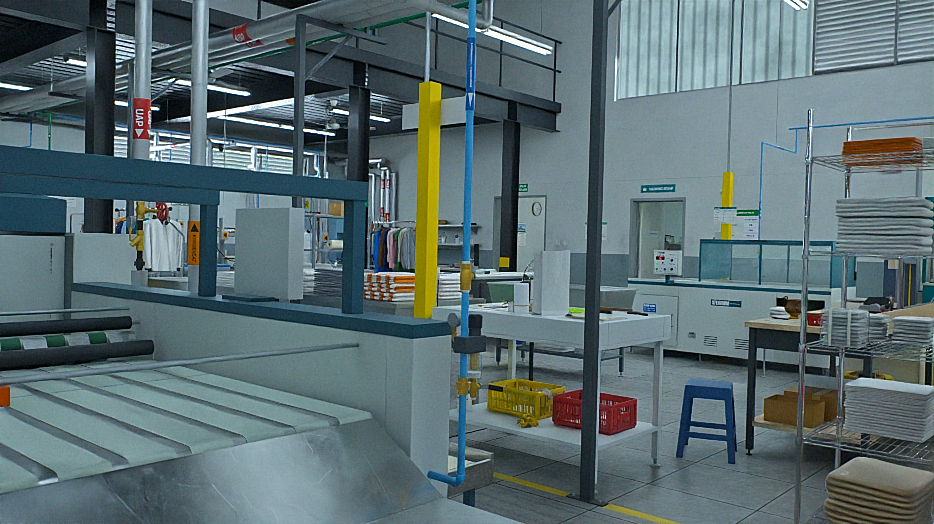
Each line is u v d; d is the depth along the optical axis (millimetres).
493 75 14283
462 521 1863
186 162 14391
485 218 14405
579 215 13038
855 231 3413
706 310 8882
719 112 11426
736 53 11449
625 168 12461
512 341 5271
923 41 9748
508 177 12352
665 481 4291
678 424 5701
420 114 4843
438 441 2261
